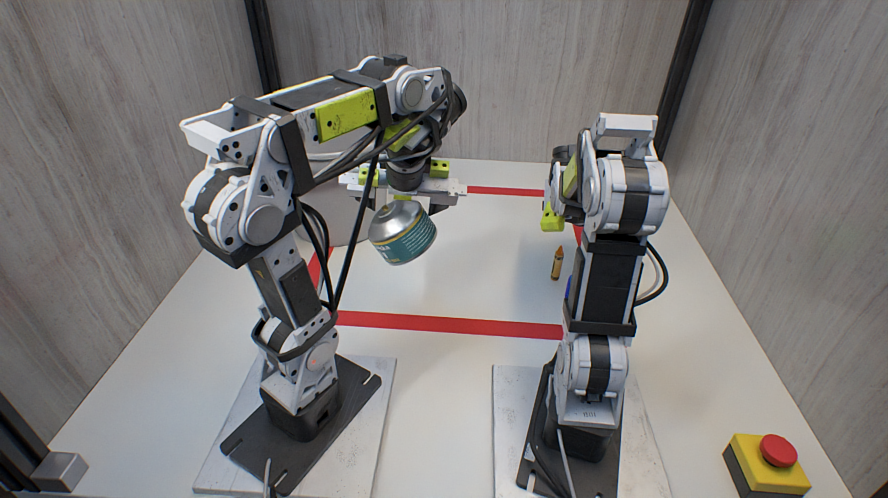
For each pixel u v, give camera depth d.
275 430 0.690
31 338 0.657
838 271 0.702
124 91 0.802
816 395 0.732
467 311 0.924
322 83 0.546
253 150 0.444
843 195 0.701
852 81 0.697
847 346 0.679
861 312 0.658
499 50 1.253
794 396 0.779
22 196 0.632
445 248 1.083
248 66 1.228
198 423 0.723
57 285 0.692
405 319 0.903
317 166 0.933
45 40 0.653
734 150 0.993
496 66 1.278
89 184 0.739
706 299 0.966
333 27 1.247
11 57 0.608
